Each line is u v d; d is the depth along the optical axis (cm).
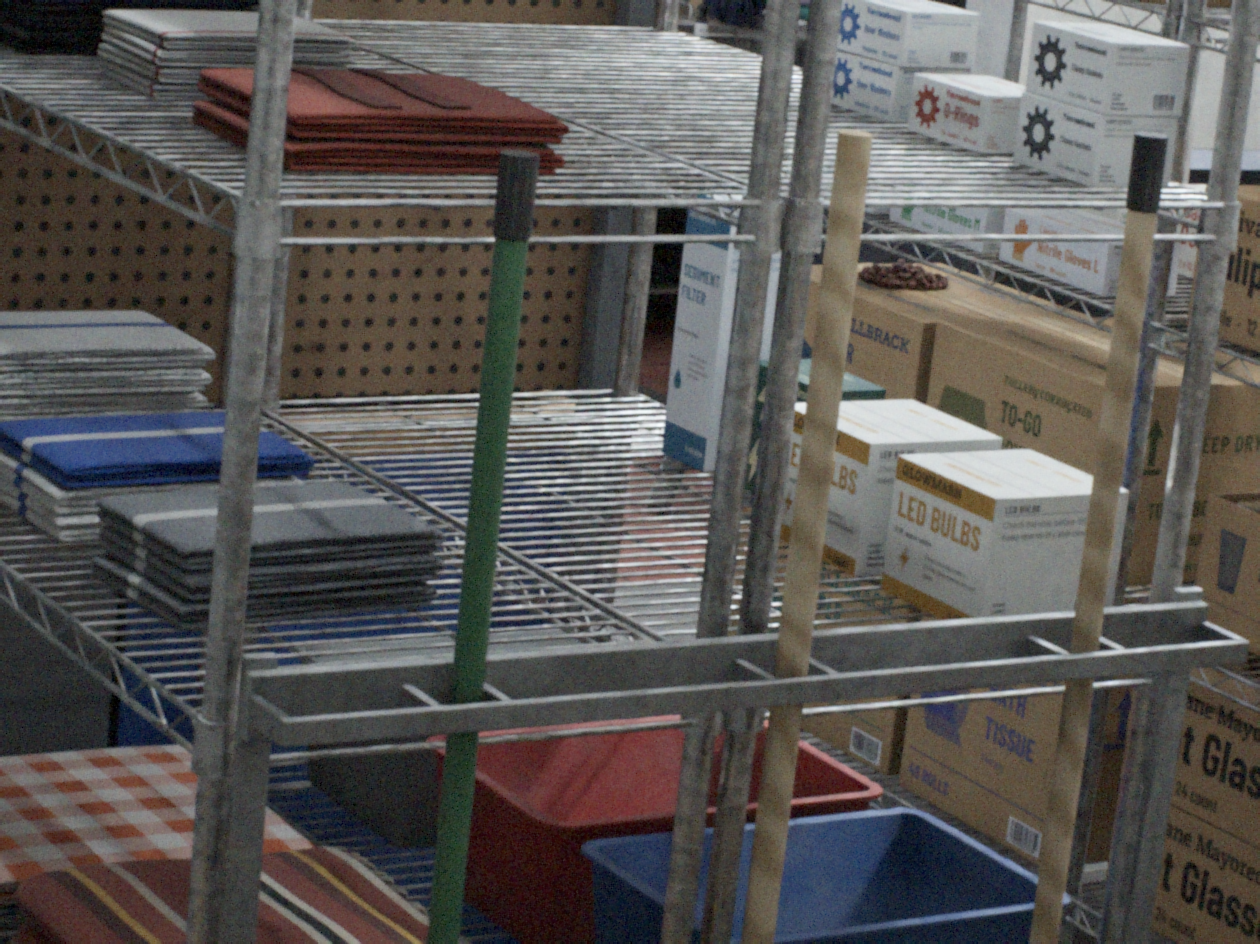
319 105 258.4
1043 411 462.7
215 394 351.9
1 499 303.1
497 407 247.7
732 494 270.2
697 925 290.1
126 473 296.0
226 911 253.5
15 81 286.0
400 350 361.3
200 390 321.4
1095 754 451.5
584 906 315.4
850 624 501.6
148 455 298.1
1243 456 465.6
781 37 261.8
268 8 240.7
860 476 307.2
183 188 344.3
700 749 275.0
